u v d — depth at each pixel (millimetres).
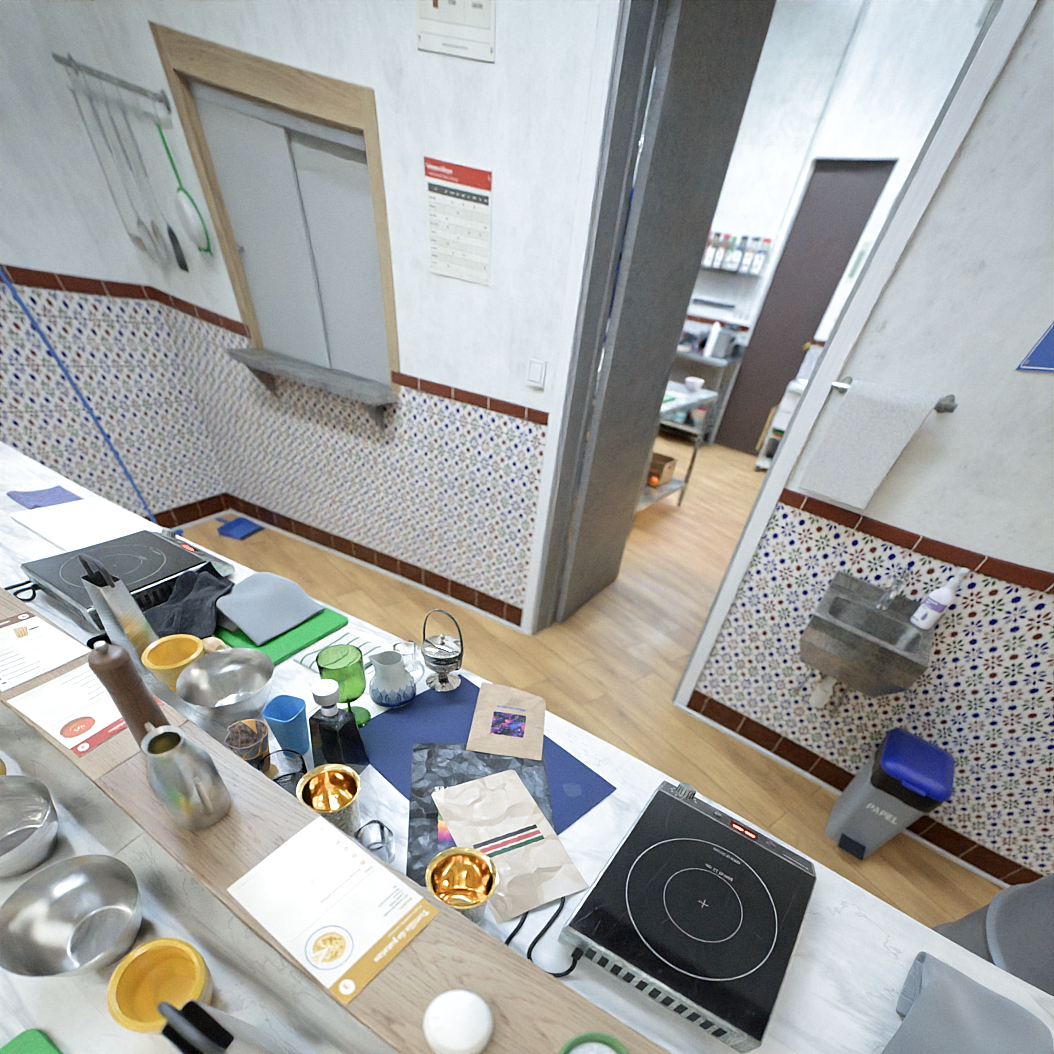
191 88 1936
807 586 1779
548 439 1932
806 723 2152
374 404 2094
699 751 2325
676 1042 656
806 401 1428
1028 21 1038
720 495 4702
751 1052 655
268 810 644
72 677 758
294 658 1031
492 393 1938
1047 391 1223
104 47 2022
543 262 1578
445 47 1456
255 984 644
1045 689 1558
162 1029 432
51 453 2545
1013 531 1381
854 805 1923
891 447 1360
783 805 2185
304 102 1712
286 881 586
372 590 2882
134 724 620
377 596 2845
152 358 2671
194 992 553
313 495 2890
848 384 1340
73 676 760
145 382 2693
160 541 1187
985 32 1062
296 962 533
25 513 1315
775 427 5060
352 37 1566
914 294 1235
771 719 2245
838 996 713
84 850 728
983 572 1456
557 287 1596
